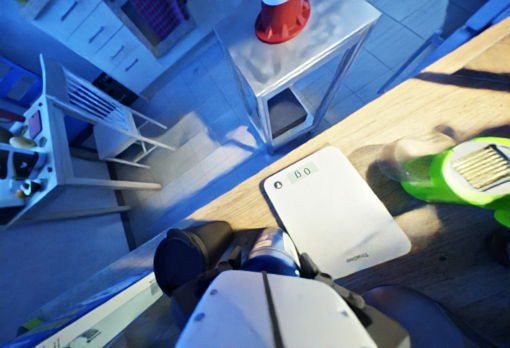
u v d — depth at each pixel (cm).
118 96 169.0
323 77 117.7
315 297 8.0
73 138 129.8
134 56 130.5
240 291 8.3
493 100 20.5
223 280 9.5
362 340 5.7
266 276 10.0
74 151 139.0
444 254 19.5
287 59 44.2
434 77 22.9
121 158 173.9
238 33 51.4
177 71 164.3
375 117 24.4
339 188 22.8
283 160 27.9
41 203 83.0
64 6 92.5
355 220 21.6
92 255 115.3
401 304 19.9
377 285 21.1
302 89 121.3
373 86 105.9
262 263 14.3
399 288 20.2
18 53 127.1
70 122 135.5
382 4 113.0
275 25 43.4
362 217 21.4
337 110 110.6
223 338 5.5
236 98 139.2
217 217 30.0
